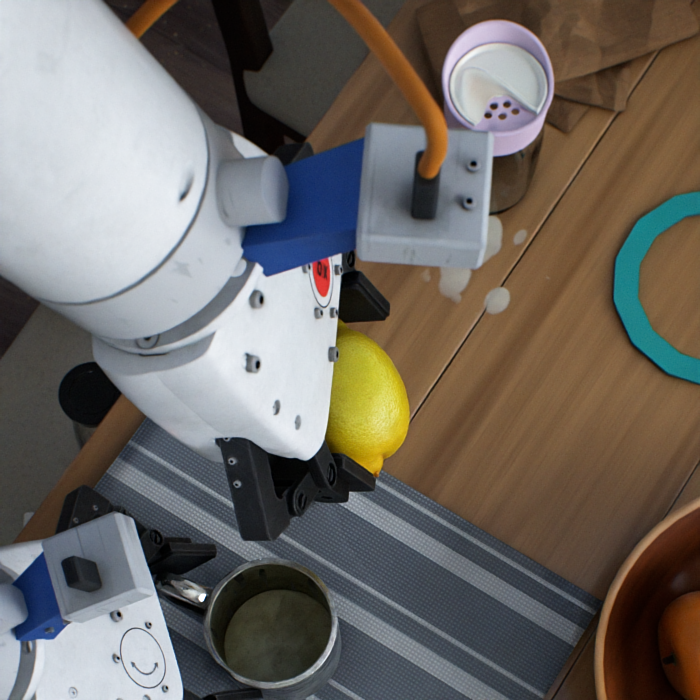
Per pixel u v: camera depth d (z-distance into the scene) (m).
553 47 0.818
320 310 0.447
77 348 1.100
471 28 0.722
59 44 0.281
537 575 0.766
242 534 0.458
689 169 0.830
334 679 0.754
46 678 0.550
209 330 0.381
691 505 0.714
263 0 1.718
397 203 0.340
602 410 0.793
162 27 1.711
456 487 0.782
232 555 0.772
